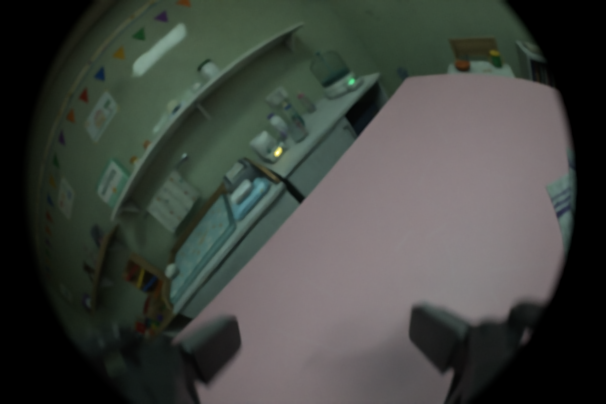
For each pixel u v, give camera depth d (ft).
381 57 4.186
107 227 2.279
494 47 0.965
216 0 2.140
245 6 2.514
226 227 2.172
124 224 2.538
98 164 1.973
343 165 1.514
